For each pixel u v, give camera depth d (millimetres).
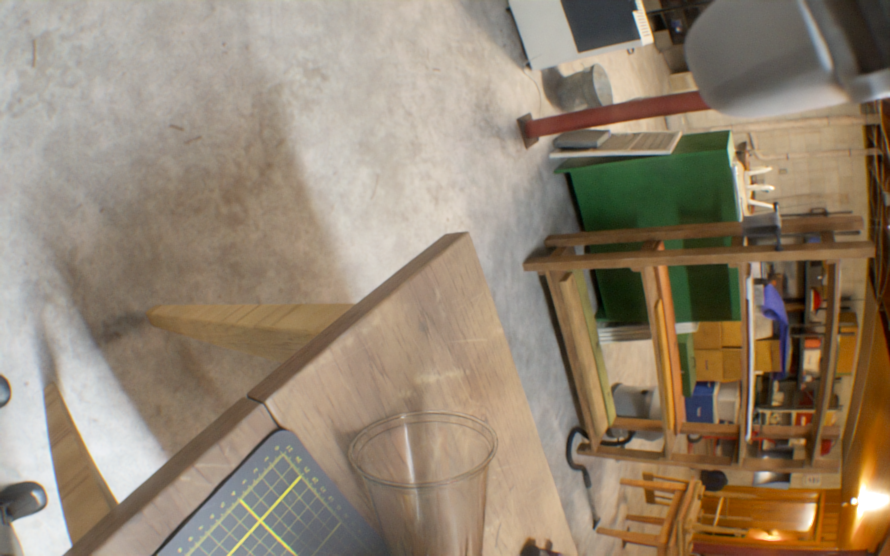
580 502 2643
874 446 3457
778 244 1457
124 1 806
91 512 268
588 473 2637
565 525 565
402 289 355
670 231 1920
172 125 960
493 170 1993
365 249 1446
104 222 834
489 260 1948
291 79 1229
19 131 645
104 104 812
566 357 2470
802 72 51
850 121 3834
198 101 1010
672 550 2513
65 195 754
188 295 1003
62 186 747
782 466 1847
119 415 839
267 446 257
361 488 314
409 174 1602
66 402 738
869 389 4136
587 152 2272
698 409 4783
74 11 703
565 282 2135
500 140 2044
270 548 248
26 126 658
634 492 3496
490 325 440
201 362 1020
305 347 312
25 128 657
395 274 381
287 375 283
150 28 878
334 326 328
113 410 828
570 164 2426
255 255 1153
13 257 655
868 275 4521
